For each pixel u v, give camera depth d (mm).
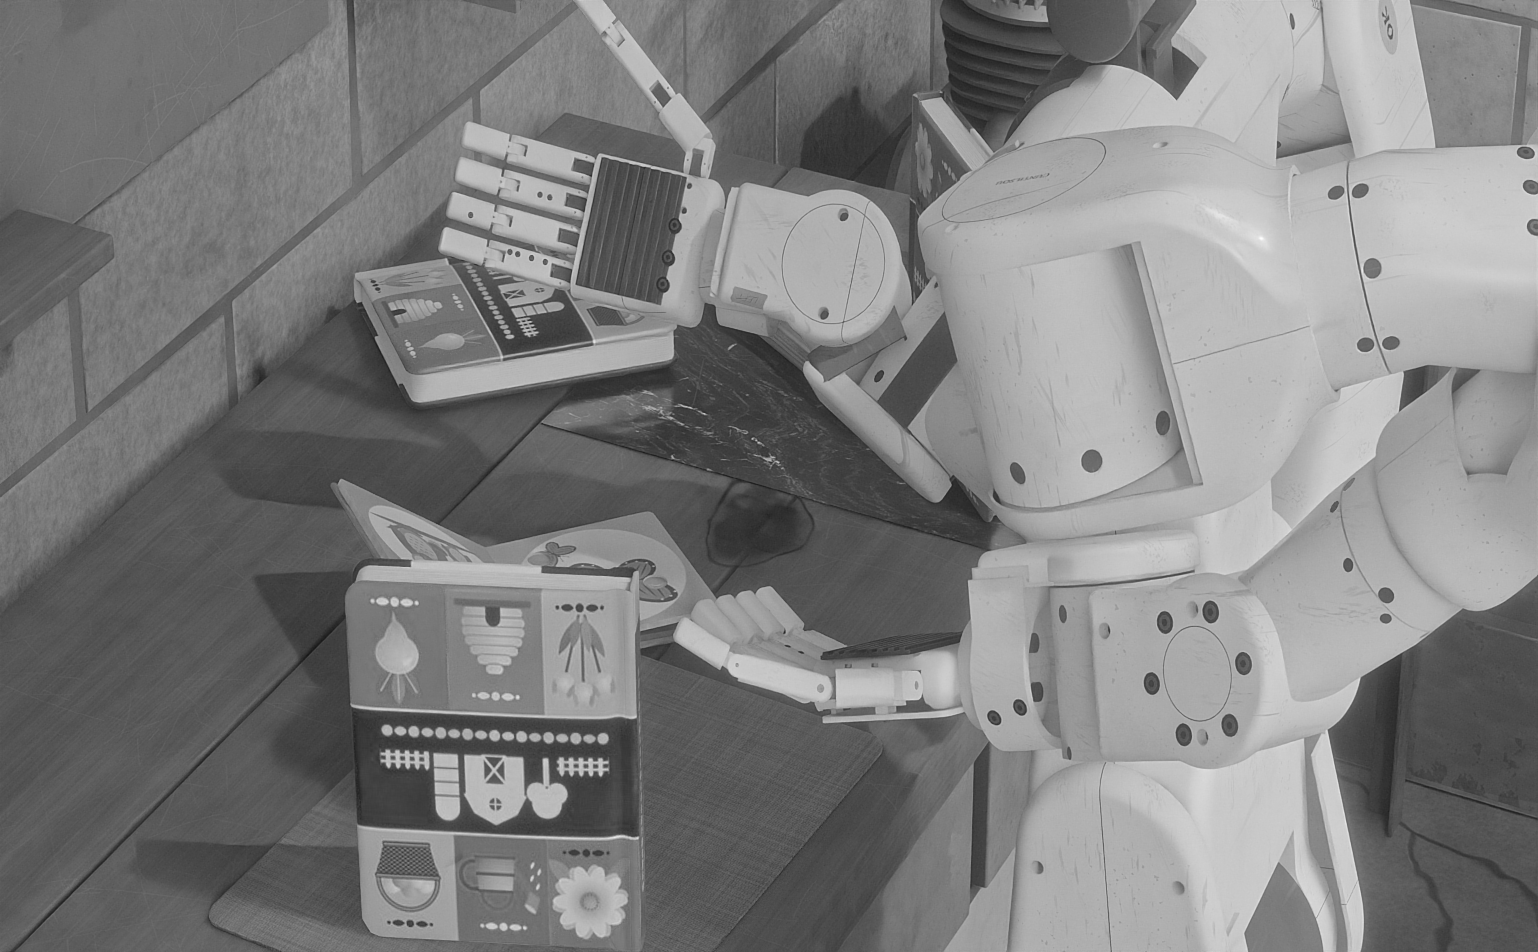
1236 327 1805
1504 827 4015
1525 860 3970
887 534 2707
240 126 2827
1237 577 1988
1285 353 1804
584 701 2256
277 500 2741
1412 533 1900
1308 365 1806
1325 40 2212
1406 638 1946
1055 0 2014
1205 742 1979
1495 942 3861
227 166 2821
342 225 2986
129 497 2784
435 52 3067
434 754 2278
